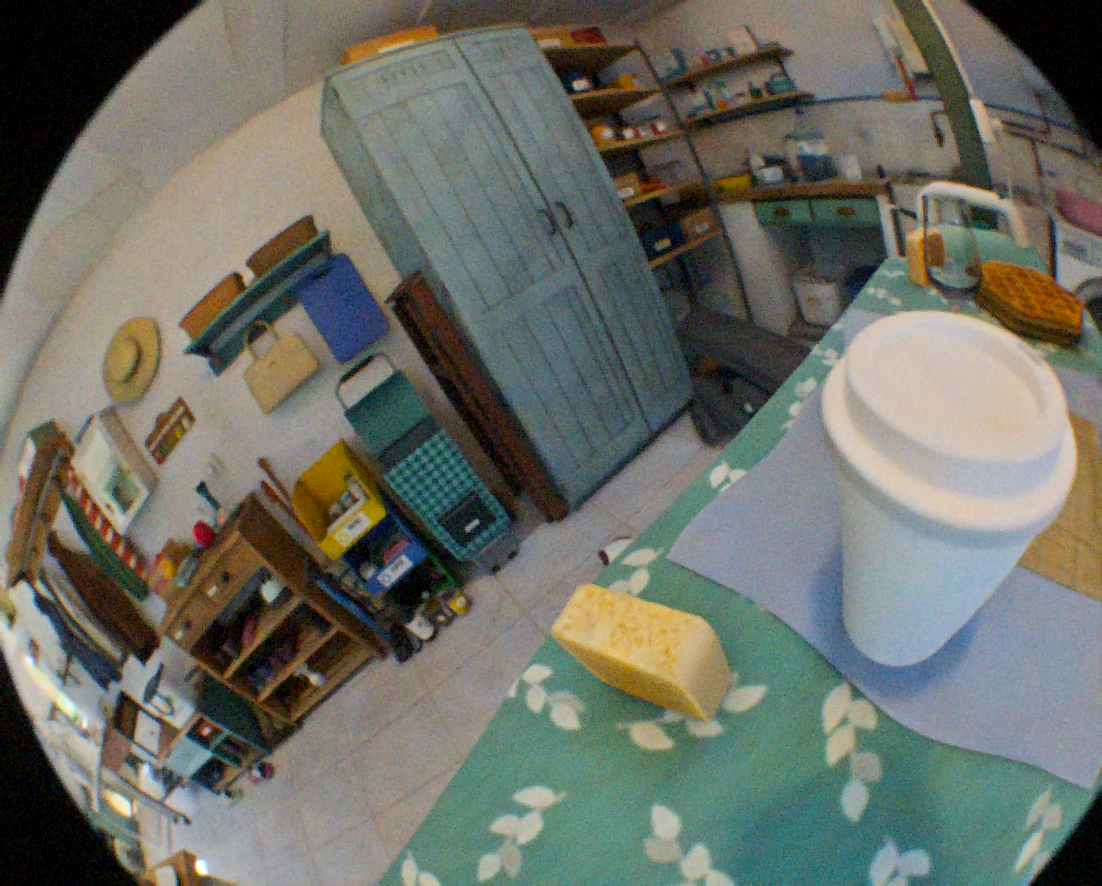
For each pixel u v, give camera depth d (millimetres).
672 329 1670
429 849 136
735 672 170
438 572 1689
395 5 511
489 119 937
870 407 79
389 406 1394
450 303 1158
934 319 88
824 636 160
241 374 1154
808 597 180
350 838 804
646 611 141
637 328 1571
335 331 1282
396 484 1295
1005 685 82
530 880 114
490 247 1141
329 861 707
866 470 80
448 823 150
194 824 729
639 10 1113
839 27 632
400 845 777
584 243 1316
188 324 807
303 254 1033
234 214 878
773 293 1942
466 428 1836
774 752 131
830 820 92
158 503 1000
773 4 731
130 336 706
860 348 95
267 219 987
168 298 815
